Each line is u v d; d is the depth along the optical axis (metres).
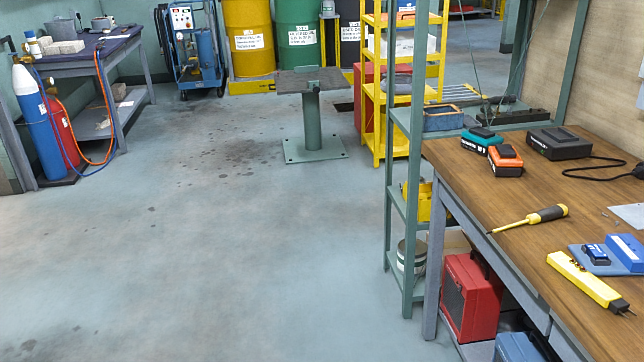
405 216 1.878
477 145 1.438
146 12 5.522
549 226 1.076
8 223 2.964
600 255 0.925
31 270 2.504
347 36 5.311
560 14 1.655
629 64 1.368
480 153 1.434
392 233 2.638
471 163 1.392
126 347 1.979
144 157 3.805
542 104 1.822
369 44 3.316
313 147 3.701
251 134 4.144
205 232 2.750
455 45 7.024
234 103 4.994
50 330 2.093
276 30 5.825
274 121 4.418
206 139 4.092
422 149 1.567
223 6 5.092
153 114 4.801
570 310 0.840
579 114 1.612
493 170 1.314
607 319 0.812
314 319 2.068
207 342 1.980
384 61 3.052
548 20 1.727
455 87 4.143
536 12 1.796
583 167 1.316
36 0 3.853
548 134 1.417
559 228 1.066
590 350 0.796
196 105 5.001
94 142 4.170
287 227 2.752
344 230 2.691
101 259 2.561
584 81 1.569
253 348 1.937
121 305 2.217
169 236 2.731
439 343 1.909
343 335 1.975
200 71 5.525
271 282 2.310
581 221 1.087
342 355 1.880
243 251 2.558
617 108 1.434
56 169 3.388
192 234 2.738
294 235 2.672
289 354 1.899
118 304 2.224
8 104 3.265
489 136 1.425
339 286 2.257
